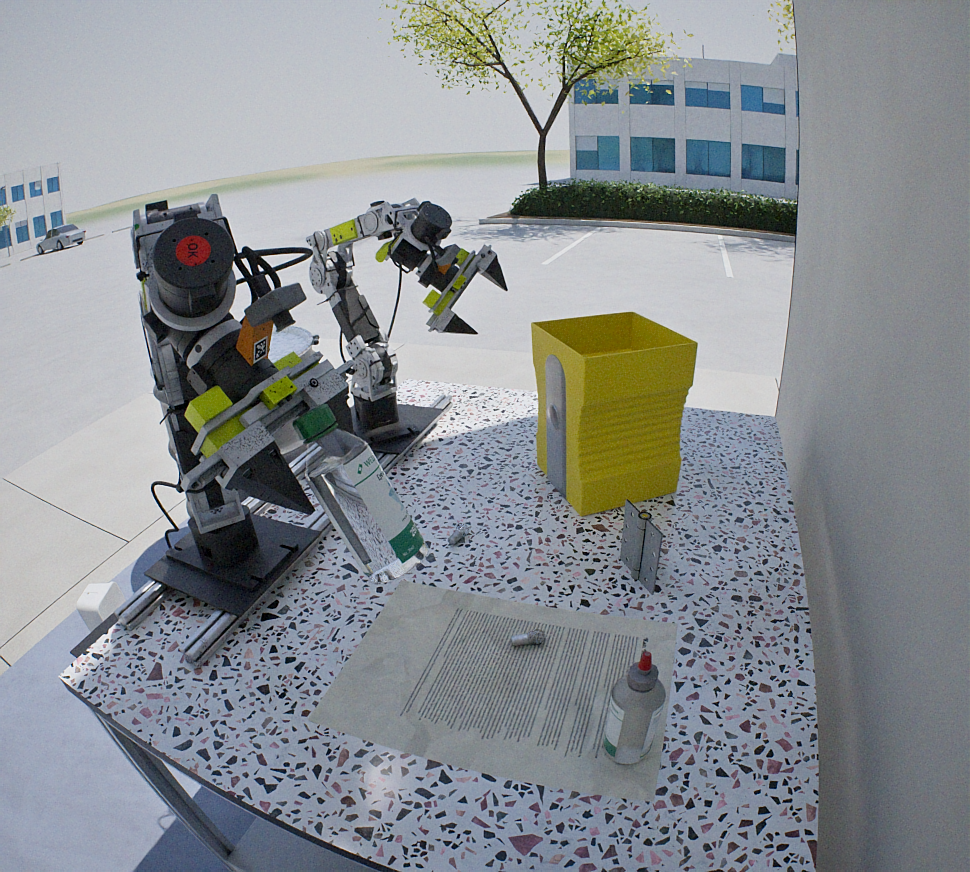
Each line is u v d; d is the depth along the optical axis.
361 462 0.446
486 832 0.493
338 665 0.721
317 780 0.549
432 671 0.714
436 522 1.033
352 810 0.515
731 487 1.088
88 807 1.083
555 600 0.836
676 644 0.733
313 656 0.734
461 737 0.615
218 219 0.426
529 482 1.147
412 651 0.748
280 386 0.446
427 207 1.003
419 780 0.557
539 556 0.934
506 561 0.926
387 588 0.870
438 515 1.053
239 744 0.584
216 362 0.432
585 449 0.991
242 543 0.859
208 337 0.431
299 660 0.726
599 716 0.634
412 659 0.734
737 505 1.030
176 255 0.362
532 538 0.980
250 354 0.437
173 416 0.670
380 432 1.266
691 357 0.966
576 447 0.991
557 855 0.463
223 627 0.745
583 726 0.622
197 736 0.586
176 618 0.784
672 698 0.648
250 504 1.036
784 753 0.540
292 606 0.828
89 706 0.620
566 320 1.107
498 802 0.529
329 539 0.988
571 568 0.902
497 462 1.224
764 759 0.538
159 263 0.355
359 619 0.806
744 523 0.977
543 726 0.626
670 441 1.043
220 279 0.375
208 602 0.775
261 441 0.423
